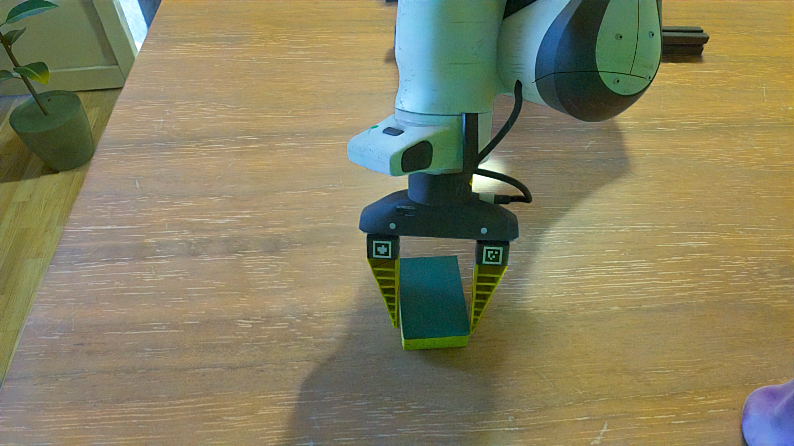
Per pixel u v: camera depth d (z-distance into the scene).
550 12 0.373
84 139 1.906
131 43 2.143
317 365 0.518
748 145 0.777
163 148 0.720
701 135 0.787
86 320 0.539
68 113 1.847
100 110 2.188
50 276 0.573
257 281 0.581
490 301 0.575
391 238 0.492
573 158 0.738
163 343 0.526
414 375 0.515
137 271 0.583
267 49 0.896
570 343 0.544
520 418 0.490
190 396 0.491
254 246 0.613
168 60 0.865
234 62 0.866
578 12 0.345
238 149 0.724
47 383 0.491
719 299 0.587
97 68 2.188
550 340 0.546
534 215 0.663
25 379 0.493
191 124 0.756
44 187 1.880
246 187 0.676
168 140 0.731
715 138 0.784
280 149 0.727
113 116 0.763
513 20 0.413
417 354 0.530
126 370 0.505
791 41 1.007
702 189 0.707
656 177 0.719
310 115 0.779
